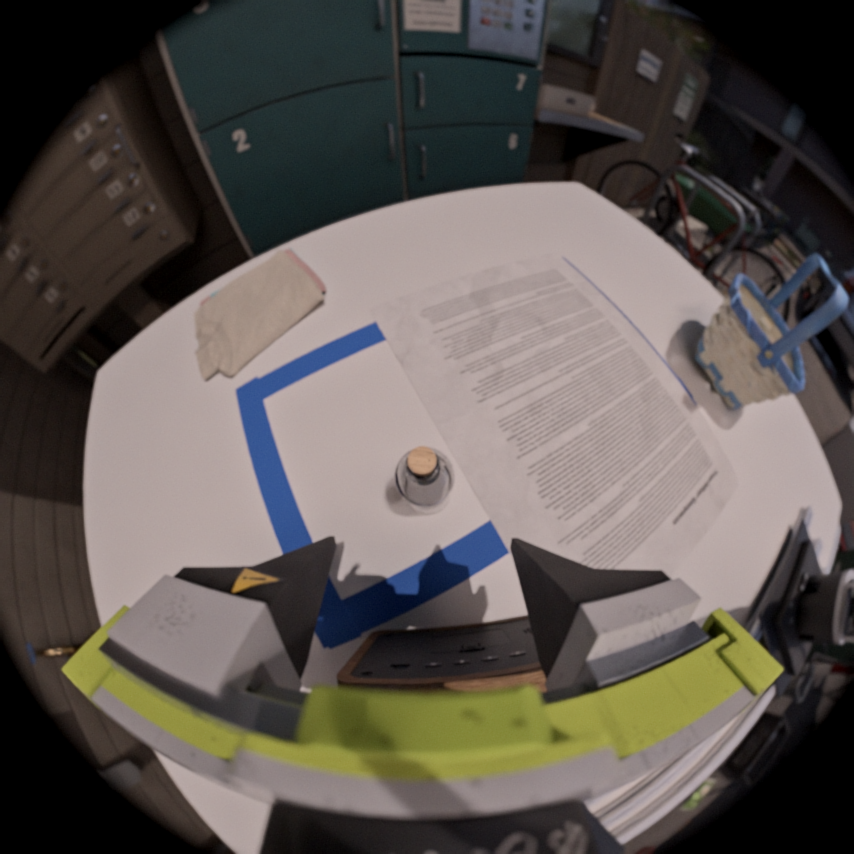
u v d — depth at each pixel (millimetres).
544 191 496
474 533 232
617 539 225
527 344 308
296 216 600
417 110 469
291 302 318
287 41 184
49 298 265
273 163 441
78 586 407
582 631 55
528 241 396
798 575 146
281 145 411
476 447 261
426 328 316
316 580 91
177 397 287
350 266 368
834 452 521
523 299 337
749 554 203
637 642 51
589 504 239
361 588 213
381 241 393
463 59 352
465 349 304
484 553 225
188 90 170
